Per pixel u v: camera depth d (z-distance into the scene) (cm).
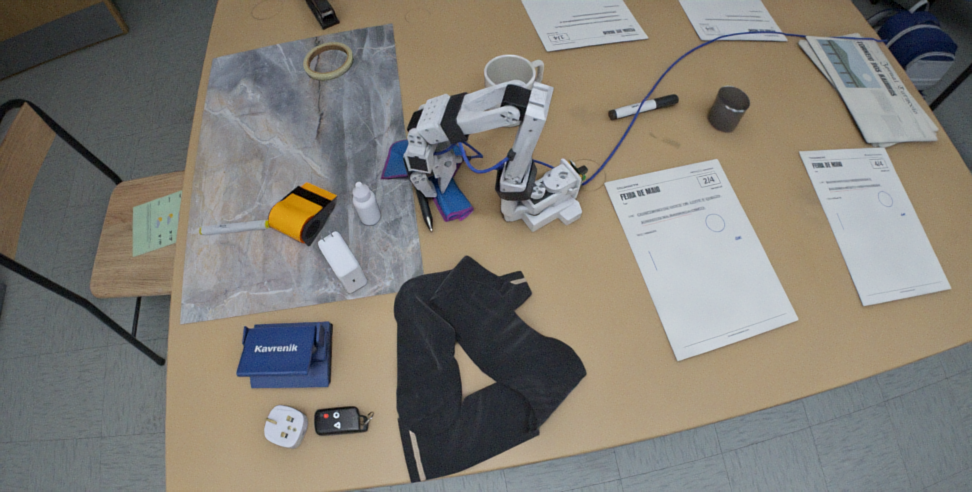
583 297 73.9
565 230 78.6
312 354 68.6
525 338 70.3
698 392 67.3
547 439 65.5
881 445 130.1
